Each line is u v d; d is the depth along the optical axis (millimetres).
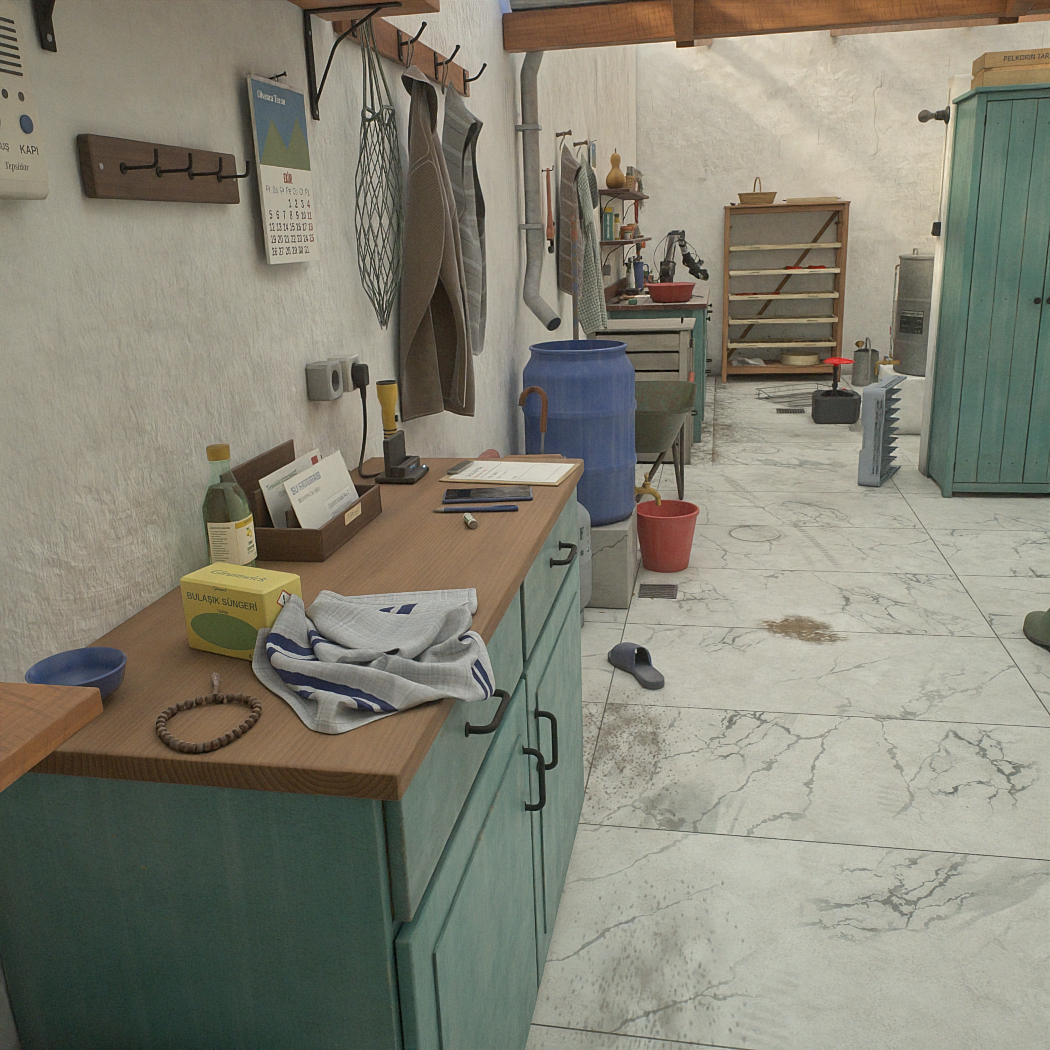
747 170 8312
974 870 2032
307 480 1484
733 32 3138
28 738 685
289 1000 962
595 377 3294
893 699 2768
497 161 3236
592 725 2686
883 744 2533
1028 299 4419
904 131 8003
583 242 4921
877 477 4938
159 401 1303
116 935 981
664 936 1877
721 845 2145
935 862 2062
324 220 1833
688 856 2112
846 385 8065
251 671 1063
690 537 3834
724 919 1916
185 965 975
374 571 1368
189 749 893
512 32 3260
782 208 7942
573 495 1945
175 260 1334
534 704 1555
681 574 3827
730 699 2804
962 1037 1620
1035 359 4870
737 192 8375
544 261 4141
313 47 1770
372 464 2016
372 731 924
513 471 1889
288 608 1073
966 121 4447
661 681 2878
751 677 2935
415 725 932
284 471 1501
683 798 2327
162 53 1293
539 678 1595
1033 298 4413
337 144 1888
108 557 1199
